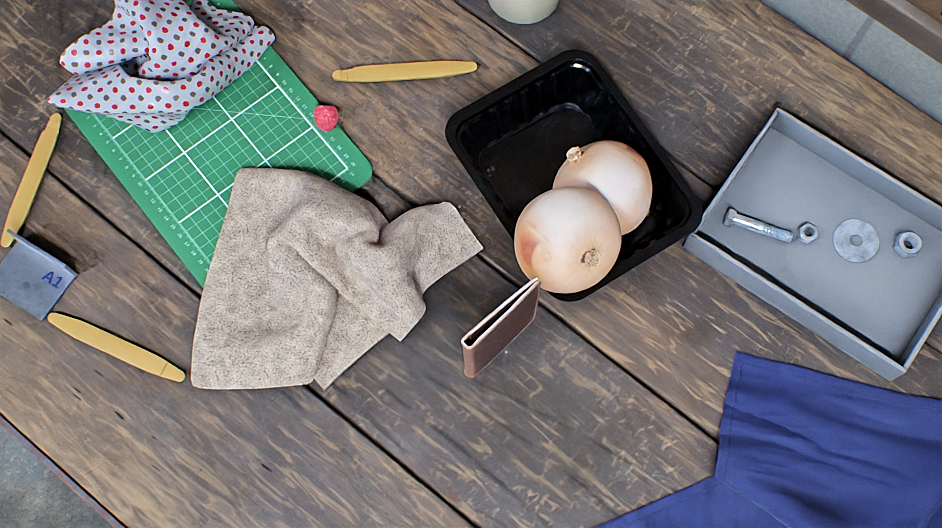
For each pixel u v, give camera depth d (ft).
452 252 3.159
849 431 3.023
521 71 3.341
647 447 3.023
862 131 3.284
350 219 3.008
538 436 3.032
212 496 2.988
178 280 3.165
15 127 3.297
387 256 2.972
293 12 3.400
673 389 3.066
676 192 3.077
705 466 3.008
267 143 3.263
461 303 3.139
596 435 3.032
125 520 2.971
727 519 2.957
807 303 3.120
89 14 3.403
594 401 3.059
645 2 3.408
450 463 3.012
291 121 3.282
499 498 2.985
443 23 3.388
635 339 3.106
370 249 2.971
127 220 3.213
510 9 3.301
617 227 2.841
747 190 3.216
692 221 3.031
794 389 3.053
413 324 2.991
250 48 3.284
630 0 3.410
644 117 3.299
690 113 3.302
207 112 3.291
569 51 3.177
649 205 3.068
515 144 3.272
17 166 3.260
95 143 3.264
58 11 3.406
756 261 3.156
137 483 2.998
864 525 2.931
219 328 3.098
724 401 3.056
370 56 3.357
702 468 3.006
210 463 3.013
